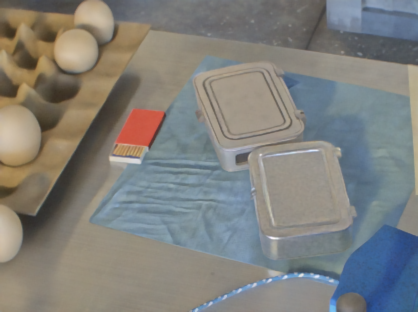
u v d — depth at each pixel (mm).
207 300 1023
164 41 1289
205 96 1167
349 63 1246
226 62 1255
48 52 1258
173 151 1159
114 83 1202
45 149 1136
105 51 1242
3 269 1060
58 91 1220
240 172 1133
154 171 1140
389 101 1198
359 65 1243
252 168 1093
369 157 1140
